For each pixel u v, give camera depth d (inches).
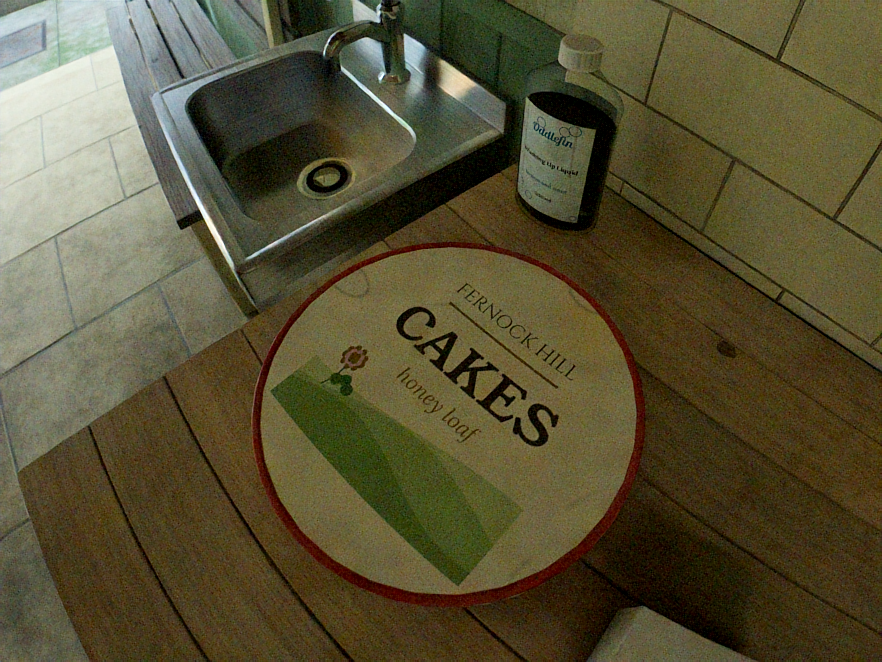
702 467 13.22
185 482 8.75
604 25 17.85
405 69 25.76
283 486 7.53
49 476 6.96
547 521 8.60
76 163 48.33
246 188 23.11
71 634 15.91
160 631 5.90
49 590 17.22
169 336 38.56
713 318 17.51
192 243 47.26
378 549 7.29
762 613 10.15
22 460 22.96
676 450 13.48
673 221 20.17
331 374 9.65
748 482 13.08
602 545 10.98
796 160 15.68
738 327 17.43
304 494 7.57
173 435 9.46
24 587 16.08
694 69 16.46
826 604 10.49
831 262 16.51
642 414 10.91
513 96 23.53
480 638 8.53
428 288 12.08
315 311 10.65
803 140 15.22
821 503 12.85
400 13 23.11
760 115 15.75
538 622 9.14
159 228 46.92
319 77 26.99
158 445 9.08
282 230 16.78
